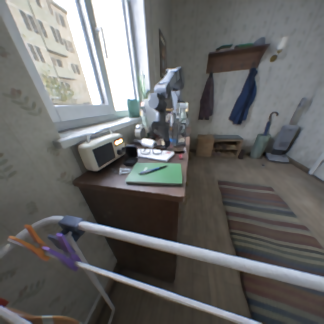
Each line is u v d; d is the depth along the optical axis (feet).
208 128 8.415
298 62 5.867
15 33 1.177
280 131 7.186
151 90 4.167
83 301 1.931
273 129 7.510
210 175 6.428
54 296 1.464
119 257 2.616
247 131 7.918
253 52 6.026
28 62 1.286
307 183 5.463
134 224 1.741
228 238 3.460
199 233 3.632
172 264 2.128
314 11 5.047
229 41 6.074
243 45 5.668
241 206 4.449
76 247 0.852
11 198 1.028
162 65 5.133
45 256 0.602
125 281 0.490
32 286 1.232
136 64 3.731
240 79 6.701
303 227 3.608
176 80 2.258
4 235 1.007
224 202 4.644
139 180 1.374
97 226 0.742
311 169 6.025
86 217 1.844
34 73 1.341
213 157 8.449
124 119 2.886
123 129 2.646
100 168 1.630
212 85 7.019
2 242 0.999
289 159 7.381
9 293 1.067
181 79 2.347
